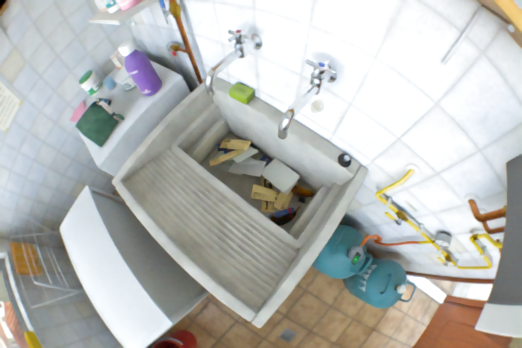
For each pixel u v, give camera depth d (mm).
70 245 553
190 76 839
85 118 509
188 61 718
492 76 116
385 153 465
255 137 823
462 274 545
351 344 1046
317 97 477
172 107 793
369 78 324
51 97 513
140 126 692
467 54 133
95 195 696
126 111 664
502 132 153
